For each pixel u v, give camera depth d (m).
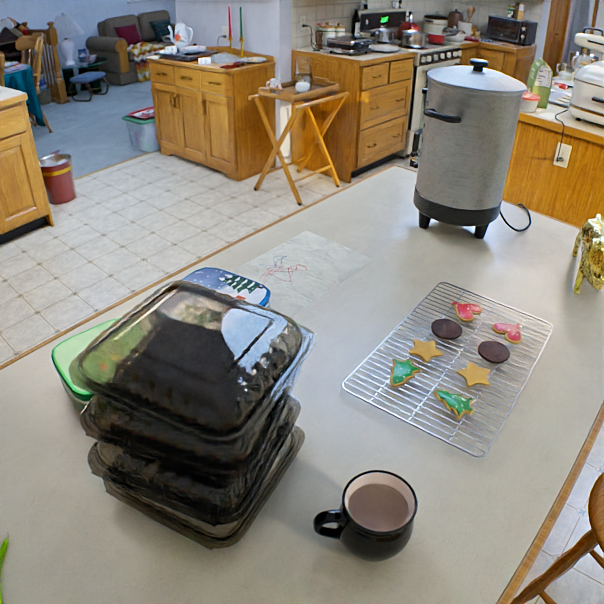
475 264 1.194
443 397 0.817
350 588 0.589
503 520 0.660
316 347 0.954
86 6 6.463
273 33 3.474
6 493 0.679
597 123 2.226
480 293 1.098
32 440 0.762
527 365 0.914
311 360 0.926
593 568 1.441
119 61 6.418
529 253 1.242
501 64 4.414
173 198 3.608
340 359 0.928
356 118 3.521
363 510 0.660
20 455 0.736
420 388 0.870
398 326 0.979
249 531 0.654
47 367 0.898
